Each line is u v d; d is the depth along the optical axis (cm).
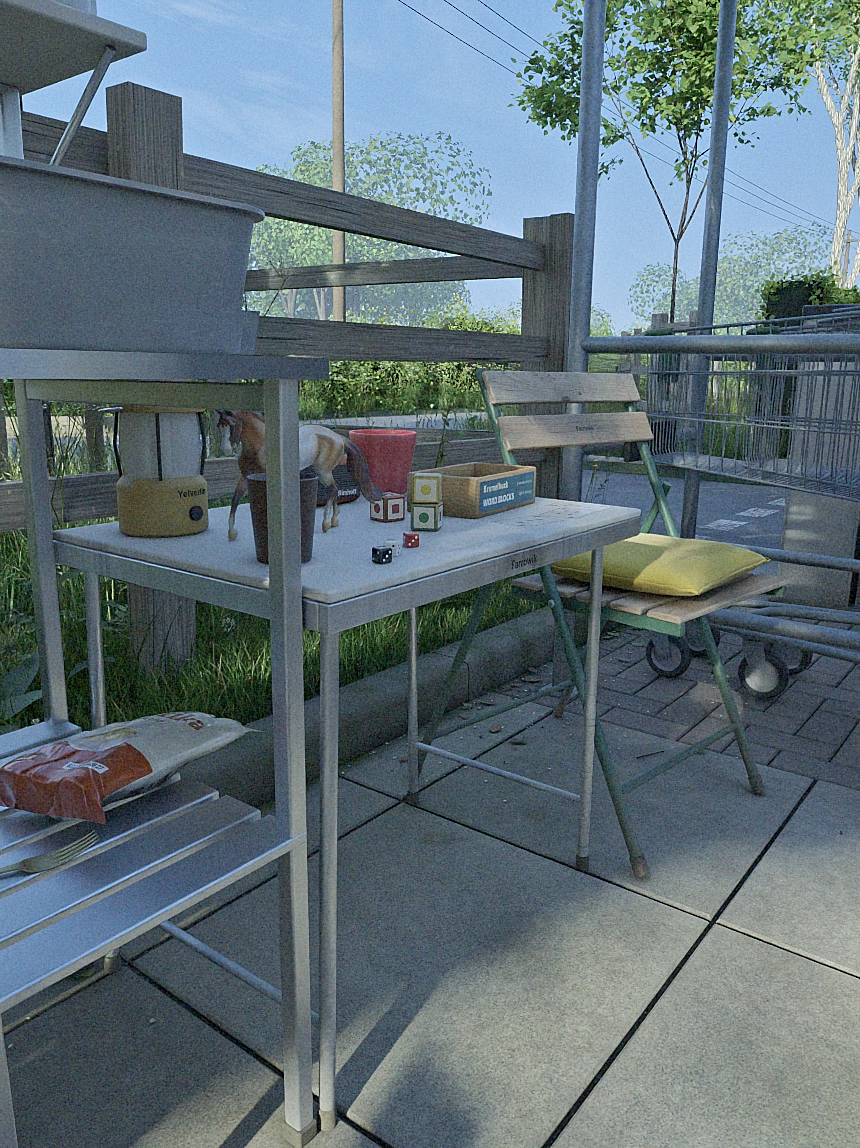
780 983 115.2
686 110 801.8
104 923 68.2
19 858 77.1
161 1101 94.9
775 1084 98.4
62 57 82.7
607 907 131.7
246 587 82.8
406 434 132.8
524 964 118.5
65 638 204.9
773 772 177.8
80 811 79.6
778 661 214.0
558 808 161.8
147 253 62.1
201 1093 96.1
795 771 178.4
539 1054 102.6
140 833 83.1
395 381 1725.8
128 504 99.0
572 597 144.5
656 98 853.1
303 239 4677.1
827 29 794.9
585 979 115.7
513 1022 107.7
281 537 75.0
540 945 122.6
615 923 127.8
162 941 122.9
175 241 63.6
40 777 82.1
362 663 211.1
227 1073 99.0
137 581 93.8
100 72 80.8
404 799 165.5
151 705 172.4
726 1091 97.4
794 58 802.0
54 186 55.6
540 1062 101.4
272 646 78.2
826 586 303.9
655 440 237.4
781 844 150.0
